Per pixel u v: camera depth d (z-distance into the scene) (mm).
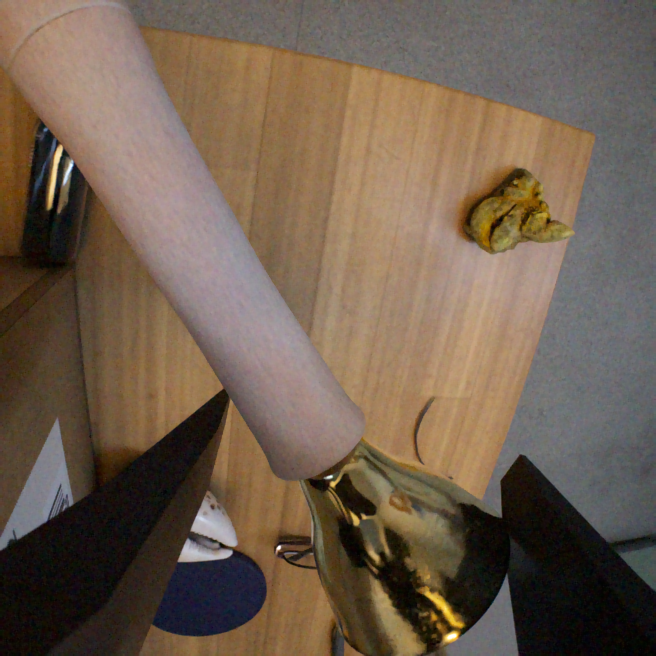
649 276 1443
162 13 868
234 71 210
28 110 194
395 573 88
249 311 82
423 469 103
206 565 317
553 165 266
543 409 1555
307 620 381
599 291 1414
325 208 247
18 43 64
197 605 332
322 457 88
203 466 84
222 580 326
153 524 62
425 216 262
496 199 254
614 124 1195
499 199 254
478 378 316
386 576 89
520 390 330
